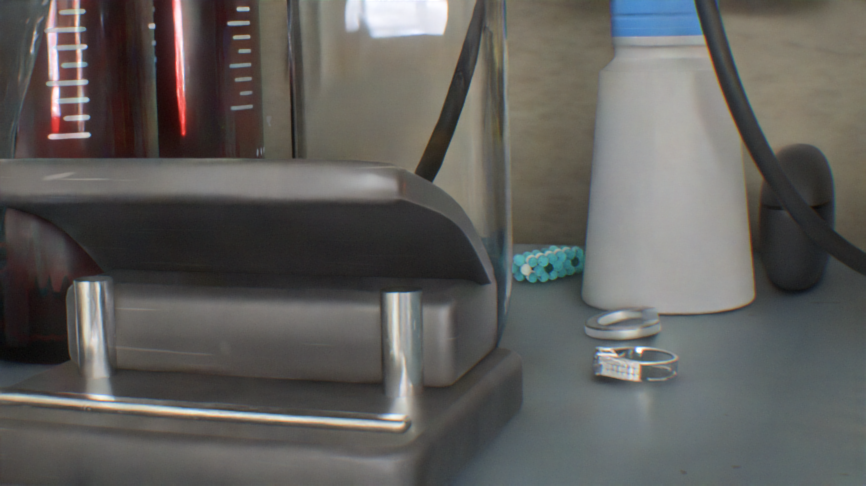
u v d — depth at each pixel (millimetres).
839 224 639
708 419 385
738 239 524
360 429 331
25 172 348
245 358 383
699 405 399
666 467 346
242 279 398
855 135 633
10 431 350
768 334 480
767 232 536
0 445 351
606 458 357
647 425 383
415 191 327
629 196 524
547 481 342
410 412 346
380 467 316
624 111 526
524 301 559
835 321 493
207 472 331
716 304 518
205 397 368
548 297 565
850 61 631
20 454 349
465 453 350
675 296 517
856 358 439
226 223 374
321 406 355
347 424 332
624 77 527
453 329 364
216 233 386
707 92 519
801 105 643
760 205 544
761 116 652
